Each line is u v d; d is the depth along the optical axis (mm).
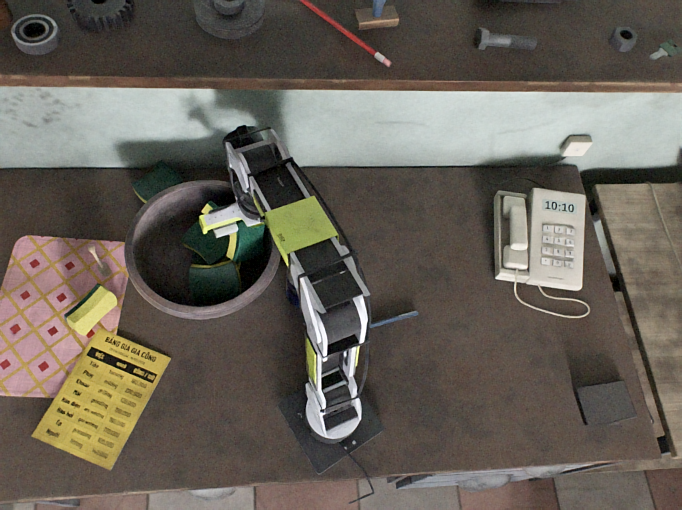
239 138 875
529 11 817
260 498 1681
